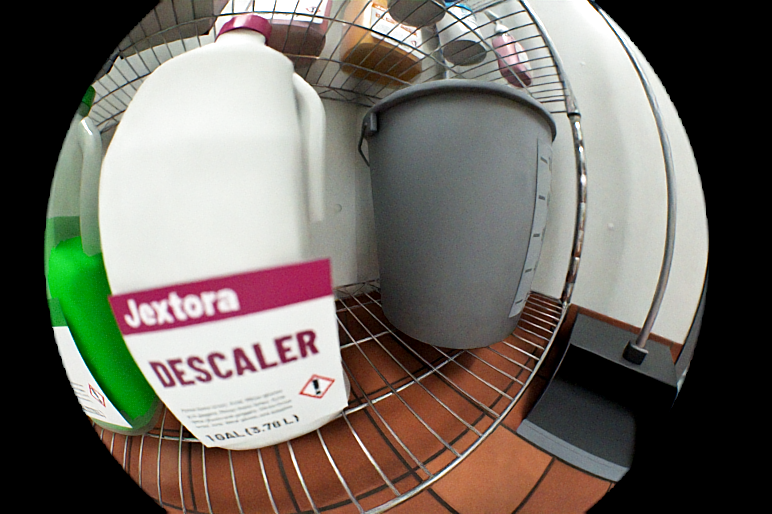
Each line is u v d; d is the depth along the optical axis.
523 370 0.297
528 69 0.170
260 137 0.059
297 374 0.086
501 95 0.108
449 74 0.395
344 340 0.429
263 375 0.074
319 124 0.107
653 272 0.109
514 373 0.296
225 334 0.062
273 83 0.059
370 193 0.392
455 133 0.134
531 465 0.102
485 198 0.143
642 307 0.130
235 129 0.052
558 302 0.265
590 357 0.225
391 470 0.153
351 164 0.357
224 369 0.062
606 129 0.156
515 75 0.178
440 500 0.098
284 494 0.097
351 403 0.274
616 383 0.132
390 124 0.168
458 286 0.173
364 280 0.425
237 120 0.052
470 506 0.077
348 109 0.325
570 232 0.301
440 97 0.128
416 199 0.171
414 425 0.227
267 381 0.076
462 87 0.113
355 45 0.183
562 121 0.248
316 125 0.106
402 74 0.262
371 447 0.191
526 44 0.214
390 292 0.236
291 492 0.103
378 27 0.167
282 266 0.074
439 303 0.186
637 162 0.112
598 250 0.242
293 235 0.079
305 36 0.140
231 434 0.062
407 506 0.096
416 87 0.129
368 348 0.423
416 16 0.115
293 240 0.079
